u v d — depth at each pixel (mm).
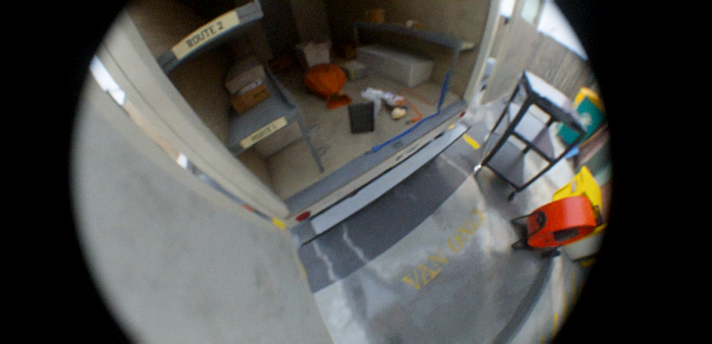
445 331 669
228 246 296
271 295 336
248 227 423
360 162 954
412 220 1244
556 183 948
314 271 1132
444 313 760
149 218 129
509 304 589
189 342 77
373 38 1728
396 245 1155
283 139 1083
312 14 2010
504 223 1000
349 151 1017
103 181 62
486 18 542
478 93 2151
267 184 886
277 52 2270
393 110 1105
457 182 1346
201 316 127
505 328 476
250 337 179
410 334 729
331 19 2129
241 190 530
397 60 1264
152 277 92
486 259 893
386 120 1135
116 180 85
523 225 889
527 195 1048
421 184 1412
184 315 102
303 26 2123
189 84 386
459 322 677
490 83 893
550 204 528
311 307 490
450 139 1212
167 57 201
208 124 465
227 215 350
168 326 68
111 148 80
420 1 872
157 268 107
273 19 1788
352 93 1421
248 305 239
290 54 2257
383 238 1206
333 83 1295
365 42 1908
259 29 1809
